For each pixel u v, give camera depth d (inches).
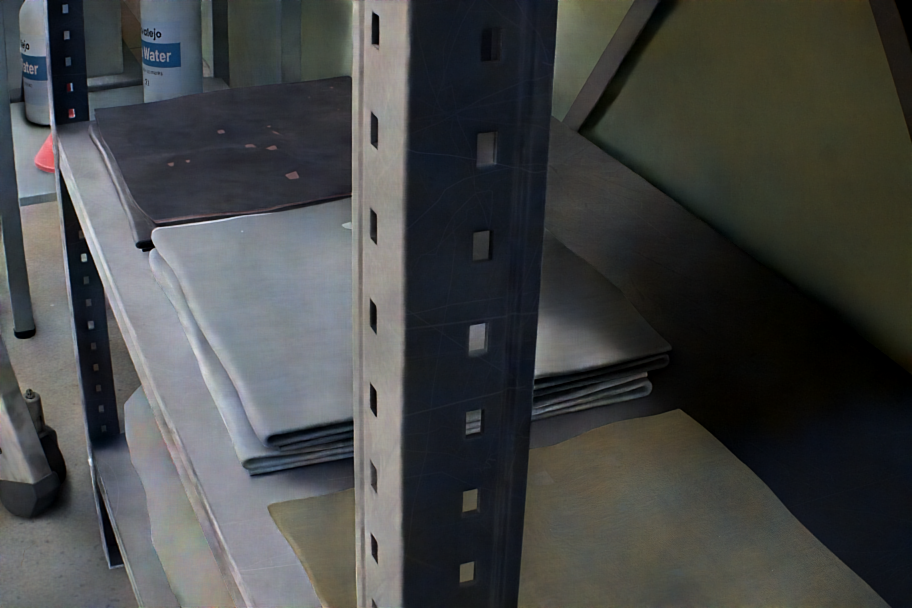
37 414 56.66
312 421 26.93
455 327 12.93
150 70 79.61
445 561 14.29
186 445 27.98
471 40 11.60
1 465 55.85
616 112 45.58
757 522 25.79
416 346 12.84
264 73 89.05
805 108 35.63
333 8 72.84
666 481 27.03
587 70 46.98
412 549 14.01
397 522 13.87
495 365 13.35
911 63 30.28
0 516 56.61
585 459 27.50
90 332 50.31
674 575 24.17
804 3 34.73
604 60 44.17
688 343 32.97
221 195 38.17
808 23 34.75
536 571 24.04
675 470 27.40
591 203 40.84
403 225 12.21
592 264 36.89
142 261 36.04
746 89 38.11
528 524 25.54
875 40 32.28
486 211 12.48
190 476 27.42
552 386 29.28
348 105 45.39
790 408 30.29
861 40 32.80
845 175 34.51
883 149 32.82
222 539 25.12
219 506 26.07
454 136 11.97
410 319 12.67
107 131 42.63
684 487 26.86
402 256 12.36
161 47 78.59
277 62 71.54
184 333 32.44
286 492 26.64
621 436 28.41
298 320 30.62
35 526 56.17
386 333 13.15
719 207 40.60
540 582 23.77
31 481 54.61
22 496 55.37
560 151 44.86
